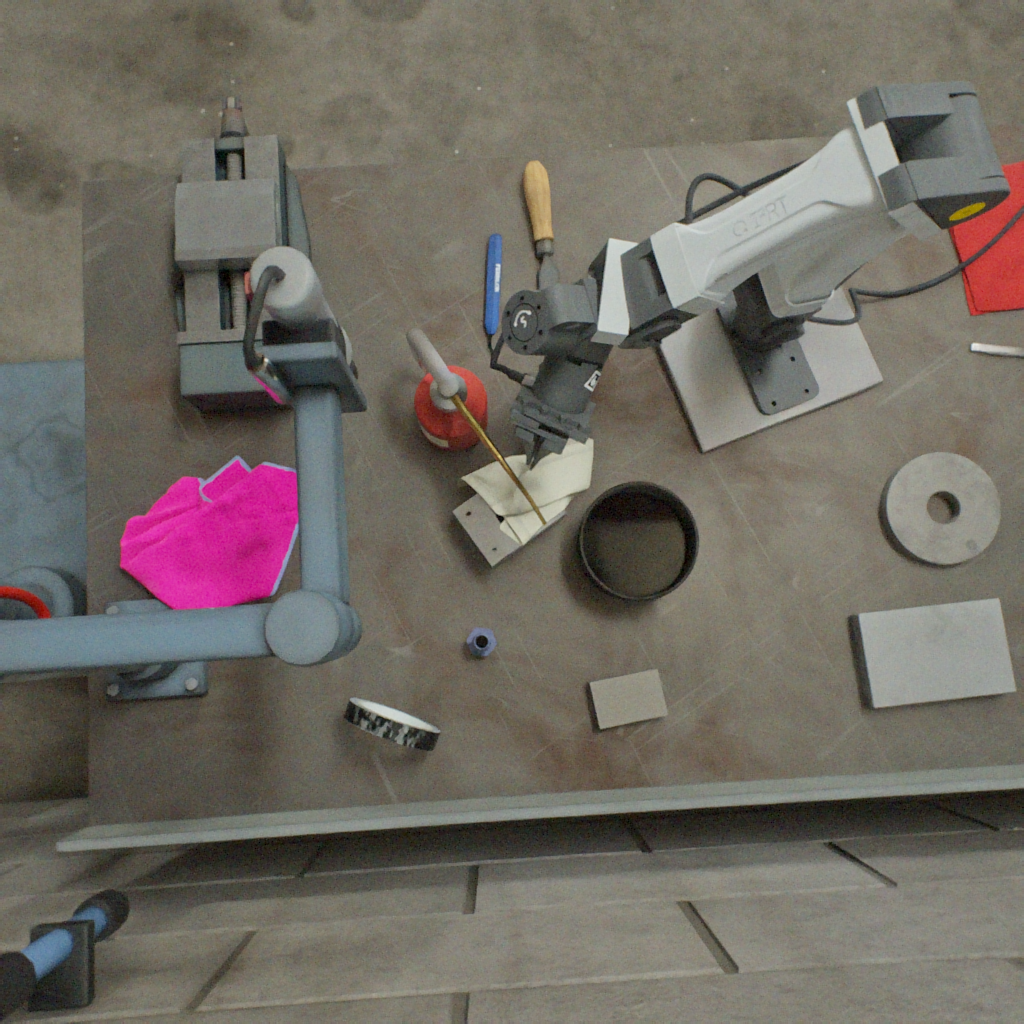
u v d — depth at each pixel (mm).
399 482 1110
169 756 1071
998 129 1166
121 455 1112
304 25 2124
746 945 779
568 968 751
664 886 971
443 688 1081
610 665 1085
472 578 1097
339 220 1148
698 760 1073
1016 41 2127
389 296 1137
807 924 823
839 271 894
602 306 850
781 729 1078
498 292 1124
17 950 902
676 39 2125
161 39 2118
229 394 1041
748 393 1109
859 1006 644
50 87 2103
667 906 900
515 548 1051
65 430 1954
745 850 1102
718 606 1094
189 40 2118
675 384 1113
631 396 1124
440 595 1094
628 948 788
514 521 1050
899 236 836
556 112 2103
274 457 1113
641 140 2096
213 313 1079
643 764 1072
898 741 1077
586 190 1155
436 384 992
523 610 1092
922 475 1095
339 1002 711
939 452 1098
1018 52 2124
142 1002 739
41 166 2081
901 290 1133
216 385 1039
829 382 1111
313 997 726
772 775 1072
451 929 871
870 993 664
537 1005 679
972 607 1070
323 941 861
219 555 1082
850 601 1096
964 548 1085
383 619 1090
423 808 1023
